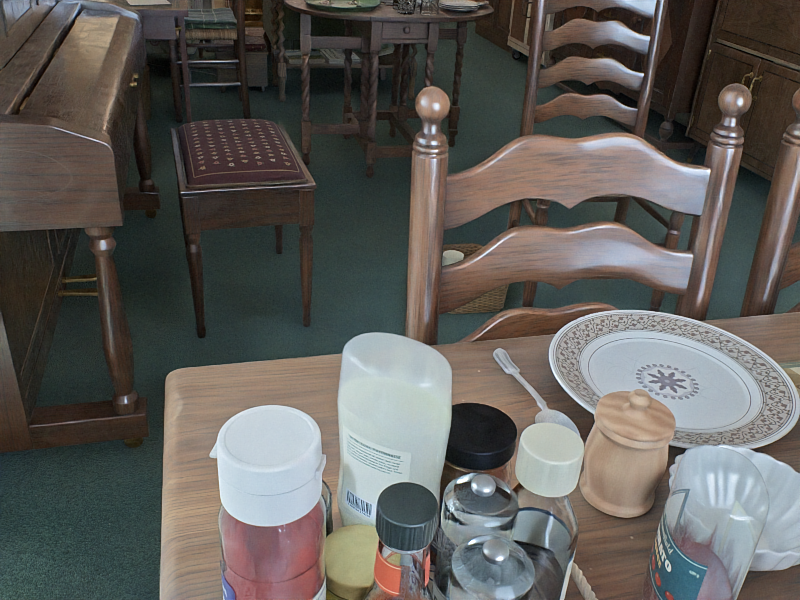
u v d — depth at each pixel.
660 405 0.669
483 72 5.516
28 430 1.725
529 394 0.832
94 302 2.426
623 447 0.642
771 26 3.295
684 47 3.746
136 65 2.262
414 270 0.907
